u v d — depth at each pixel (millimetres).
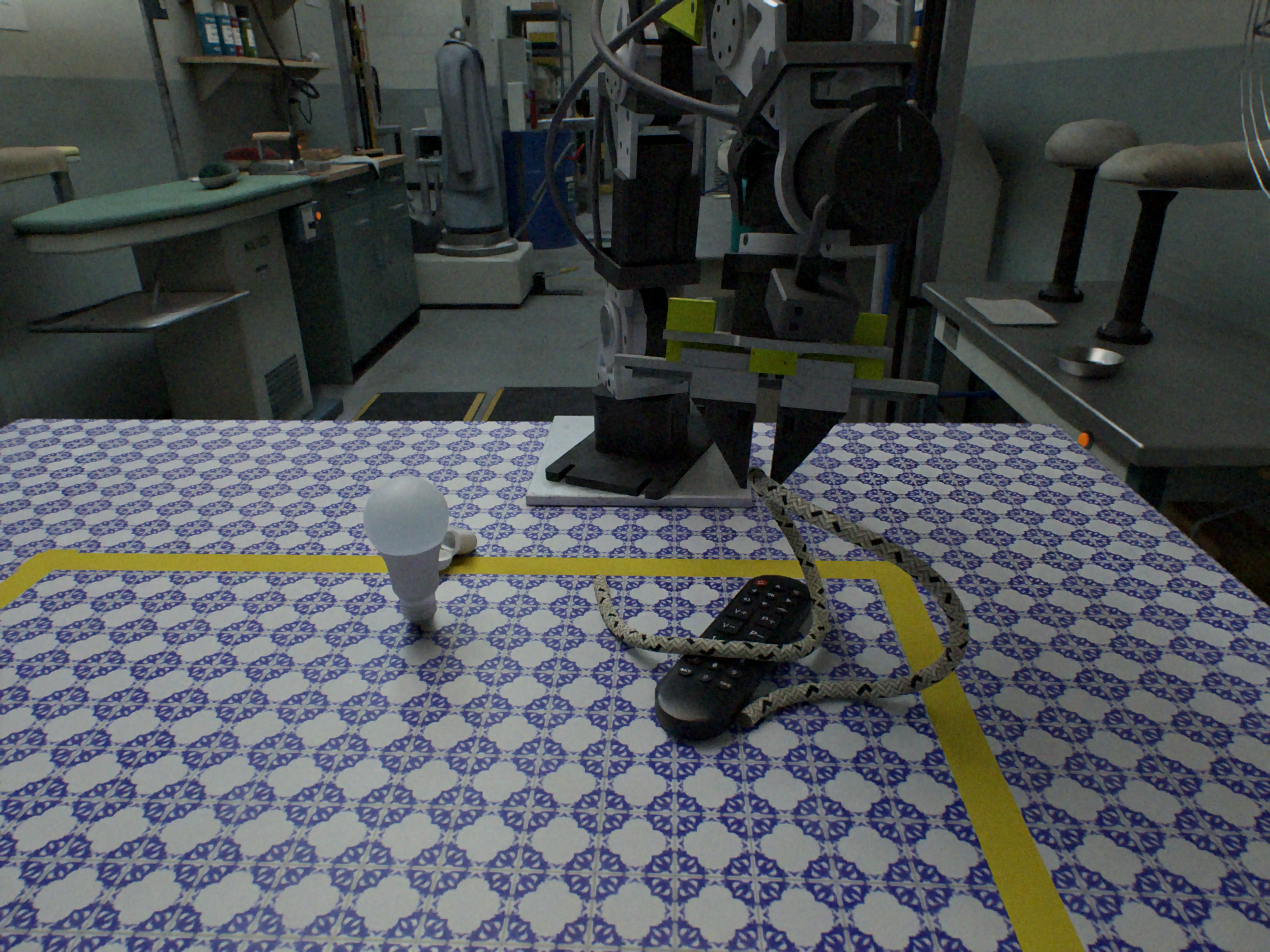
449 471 904
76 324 2207
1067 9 2198
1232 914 413
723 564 718
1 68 2400
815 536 761
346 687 576
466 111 4619
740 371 528
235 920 416
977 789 485
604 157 11009
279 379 2963
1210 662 589
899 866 438
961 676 578
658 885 430
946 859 442
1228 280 1564
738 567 713
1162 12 1782
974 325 1514
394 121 10940
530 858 446
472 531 779
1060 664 589
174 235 2301
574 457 876
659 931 406
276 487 873
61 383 2627
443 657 605
